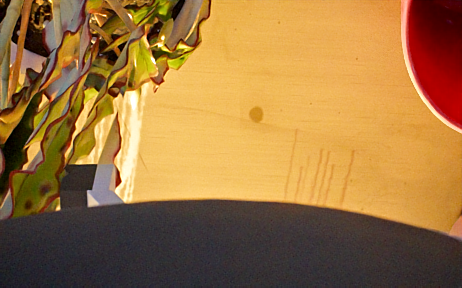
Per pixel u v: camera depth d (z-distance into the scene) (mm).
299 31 563
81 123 591
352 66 571
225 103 583
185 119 588
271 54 569
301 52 568
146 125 590
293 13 558
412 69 464
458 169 599
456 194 607
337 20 559
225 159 599
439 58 506
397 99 580
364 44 565
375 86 577
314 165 600
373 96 579
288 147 595
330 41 565
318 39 565
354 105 582
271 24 561
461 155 595
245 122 588
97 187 274
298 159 598
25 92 338
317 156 597
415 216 614
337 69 572
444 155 595
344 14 558
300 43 566
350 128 589
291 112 585
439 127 587
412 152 595
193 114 587
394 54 568
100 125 591
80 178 278
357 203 611
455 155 595
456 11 546
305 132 590
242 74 575
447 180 603
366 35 563
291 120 587
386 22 560
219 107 584
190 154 598
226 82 577
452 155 595
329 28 562
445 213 613
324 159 598
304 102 582
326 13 558
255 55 570
